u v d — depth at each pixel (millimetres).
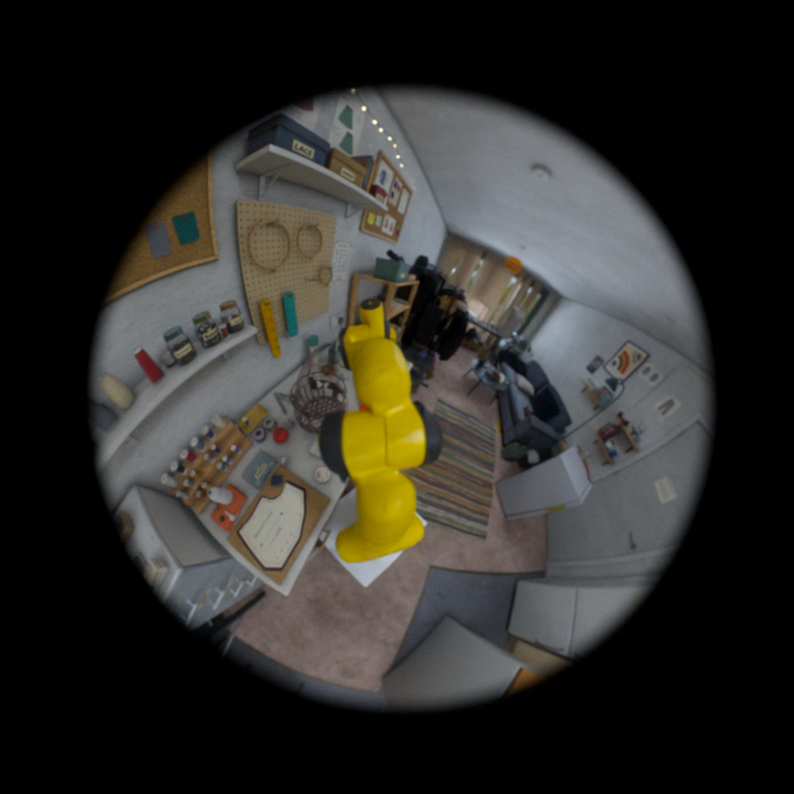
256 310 445
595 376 1358
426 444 239
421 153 389
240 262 283
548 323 2750
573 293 1658
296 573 298
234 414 540
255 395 647
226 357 412
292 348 788
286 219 303
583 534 746
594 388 1255
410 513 200
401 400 250
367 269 1041
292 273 503
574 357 1839
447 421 1957
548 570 814
